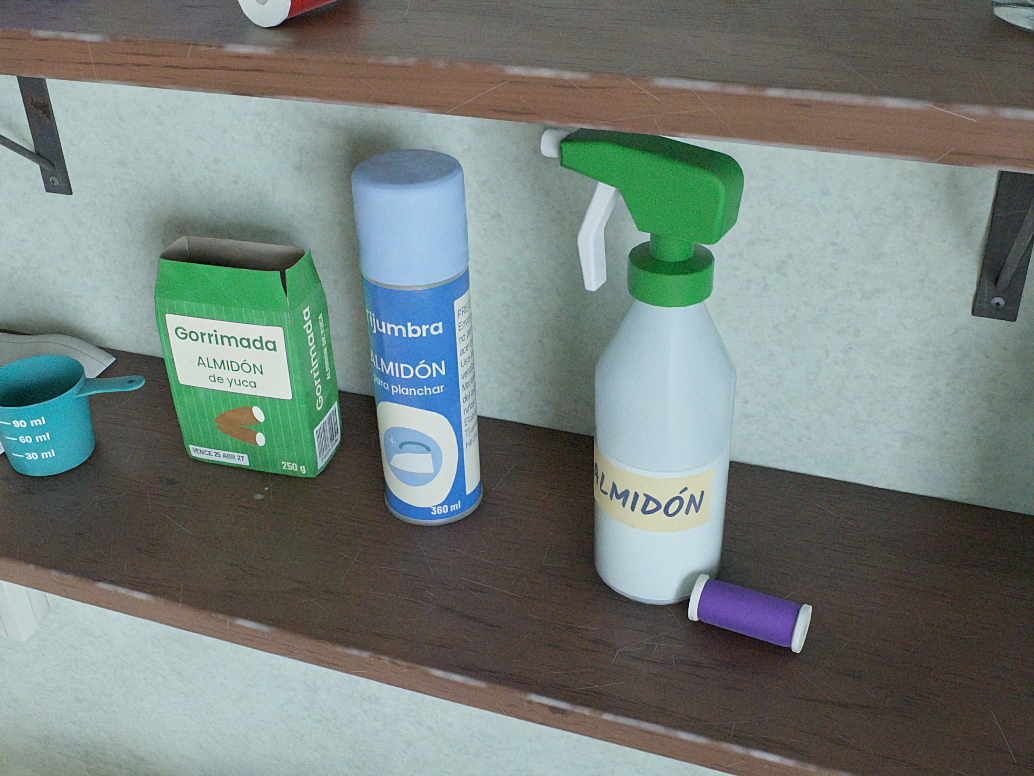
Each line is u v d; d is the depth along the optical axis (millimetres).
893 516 650
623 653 565
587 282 544
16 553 640
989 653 557
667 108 372
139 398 777
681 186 488
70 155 758
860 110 351
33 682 1122
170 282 647
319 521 659
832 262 614
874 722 523
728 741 516
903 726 521
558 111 386
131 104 720
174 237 764
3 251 827
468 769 950
